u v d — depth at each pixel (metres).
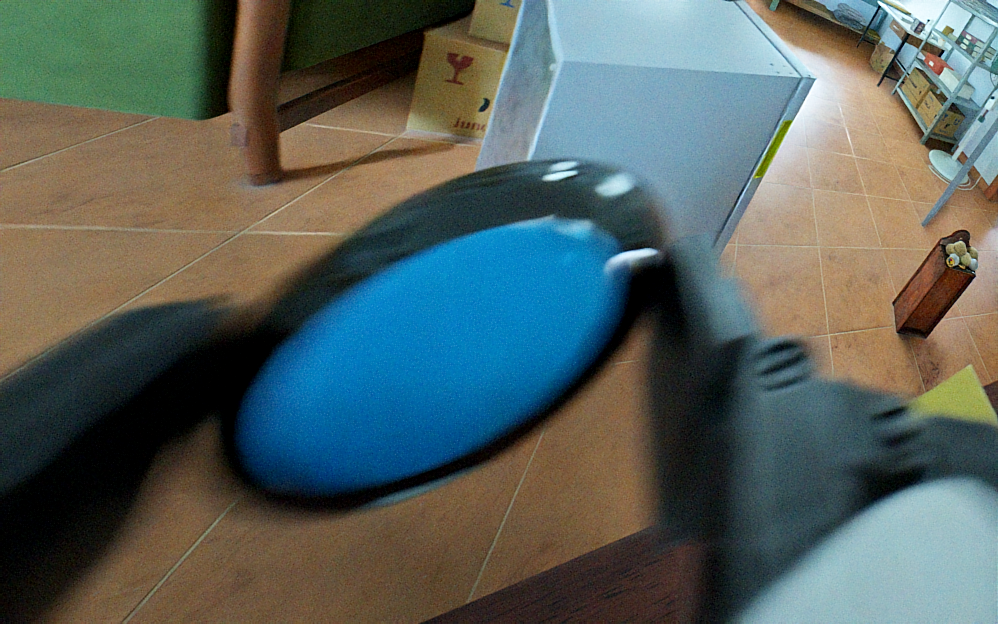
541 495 0.592
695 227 0.801
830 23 4.857
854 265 1.367
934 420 0.058
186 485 0.465
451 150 0.986
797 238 1.339
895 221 1.741
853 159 2.047
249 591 0.433
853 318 1.169
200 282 0.602
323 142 0.854
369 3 0.801
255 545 0.456
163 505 0.449
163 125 0.741
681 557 0.176
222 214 0.678
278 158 0.740
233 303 0.601
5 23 0.526
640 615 0.158
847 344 1.083
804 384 0.051
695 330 0.057
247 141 0.694
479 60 0.965
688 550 0.179
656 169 0.629
